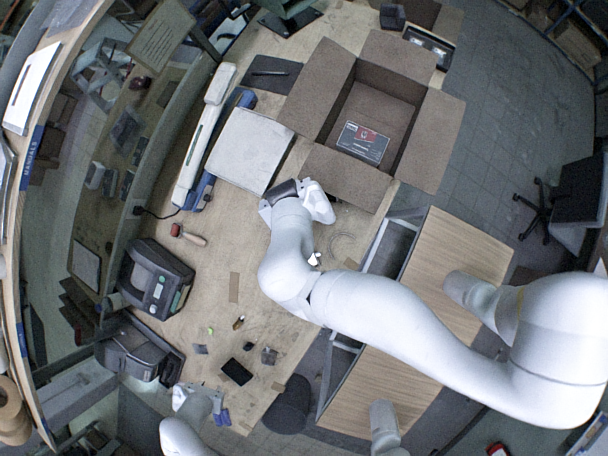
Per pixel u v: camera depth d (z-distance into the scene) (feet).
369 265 4.863
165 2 1.324
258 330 2.717
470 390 0.409
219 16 2.648
